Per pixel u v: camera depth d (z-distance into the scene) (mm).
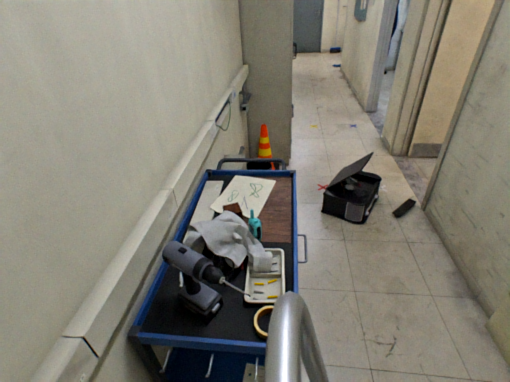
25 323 475
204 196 1283
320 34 8257
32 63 481
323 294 1767
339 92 5148
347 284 1816
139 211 831
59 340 541
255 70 2580
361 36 4603
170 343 747
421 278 1820
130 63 771
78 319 575
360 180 2511
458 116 1894
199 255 717
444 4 2350
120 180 734
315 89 5384
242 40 2452
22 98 464
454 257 1904
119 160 729
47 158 512
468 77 1790
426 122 2855
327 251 2056
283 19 2330
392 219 2294
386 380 1362
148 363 833
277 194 1280
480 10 2308
